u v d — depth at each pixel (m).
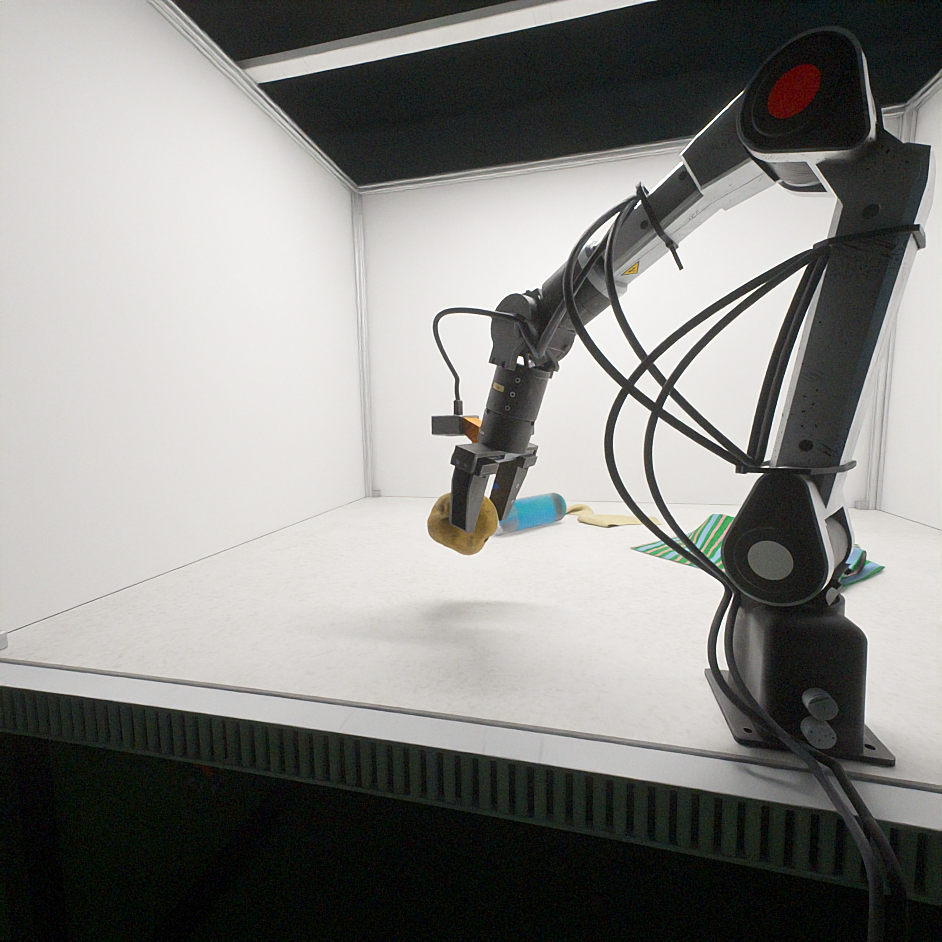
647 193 0.389
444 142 2.892
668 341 0.290
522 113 2.776
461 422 0.532
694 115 2.597
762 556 0.318
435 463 1.285
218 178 0.795
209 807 1.159
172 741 0.386
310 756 0.356
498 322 0.484
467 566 0.701
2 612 0.509
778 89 0.290
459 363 1.238
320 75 2.501
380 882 0.964
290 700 0.383
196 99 0.752
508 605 0.556
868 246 0.282
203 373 0.764
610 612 0.532
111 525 0.620
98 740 0.403
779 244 1.043
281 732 0.360
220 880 0.760
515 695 0.378
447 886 0.953
